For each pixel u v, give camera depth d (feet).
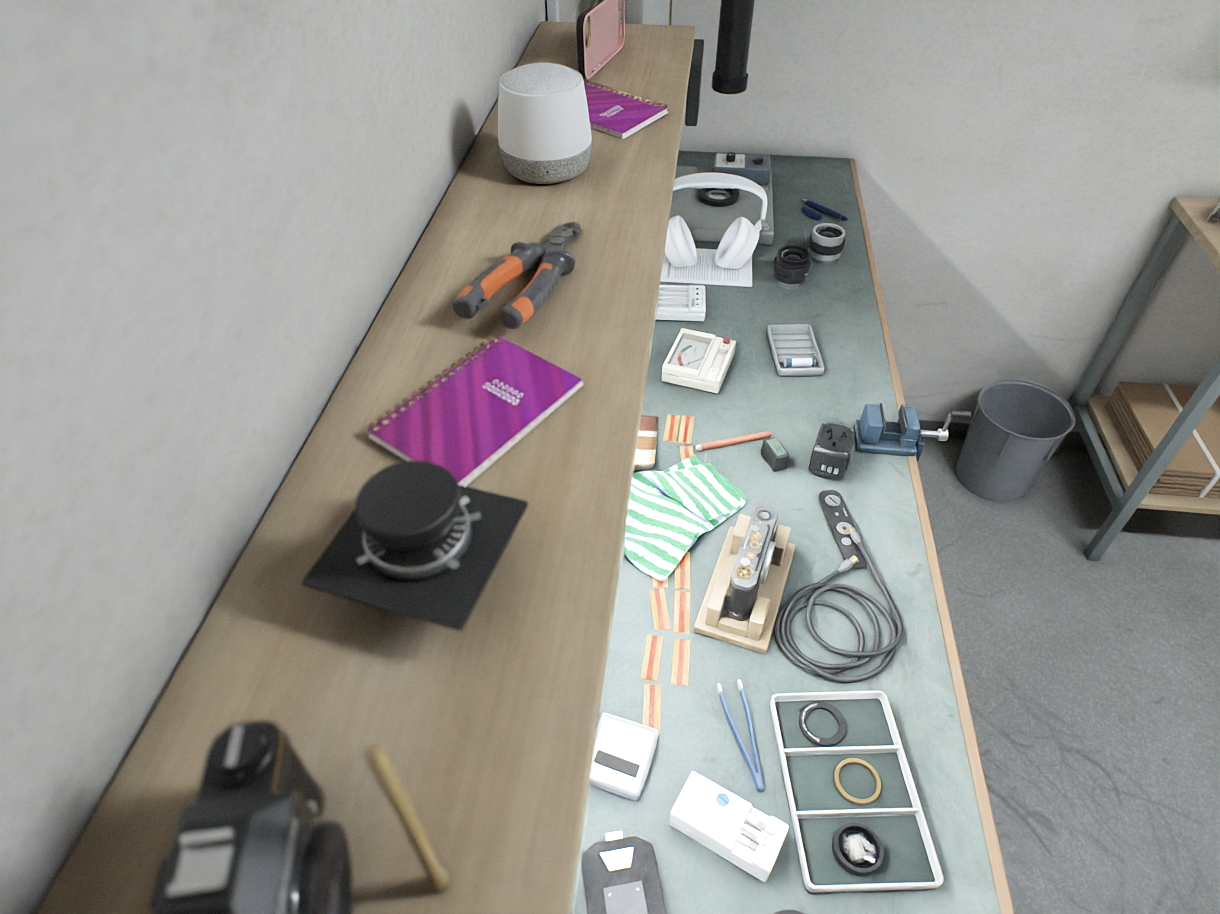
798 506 3.621
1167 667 6.172
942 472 7.644
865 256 5.117
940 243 6.526
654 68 3.528
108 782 1.317
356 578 1.458
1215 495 6.424
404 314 2.225
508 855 1.219
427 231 2.546
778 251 4.824
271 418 1.727
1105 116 5.697
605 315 2.215
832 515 3.553
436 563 1.435
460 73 2.823
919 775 2.752
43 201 1.092
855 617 3.202
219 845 0.953
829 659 3.069
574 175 2.756
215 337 1.502
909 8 5.364
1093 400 7.282
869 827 2.581
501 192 2.728
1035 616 6.499
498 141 2.756
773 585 3.267
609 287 2.313
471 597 1.426
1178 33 5.290
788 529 3.315
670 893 2.497
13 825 1.133
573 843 1.230
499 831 1.244
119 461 1.276
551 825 1.249
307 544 1.649
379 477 1.456
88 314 1.186
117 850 1.232
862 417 3.901
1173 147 5.792
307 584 1.450
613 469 1.794
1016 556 6.930
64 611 1.189
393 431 1.849
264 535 1.667
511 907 1.169
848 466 3.797
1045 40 5.404
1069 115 5.719
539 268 2.254
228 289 1.531
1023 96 5.666
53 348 1.128
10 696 1.107
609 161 2.889
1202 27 5.251
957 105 5.759
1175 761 5.656
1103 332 6.932
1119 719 5.875
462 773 1.308
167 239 1.346
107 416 1.241
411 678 1.430
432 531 1.385
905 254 6.633
